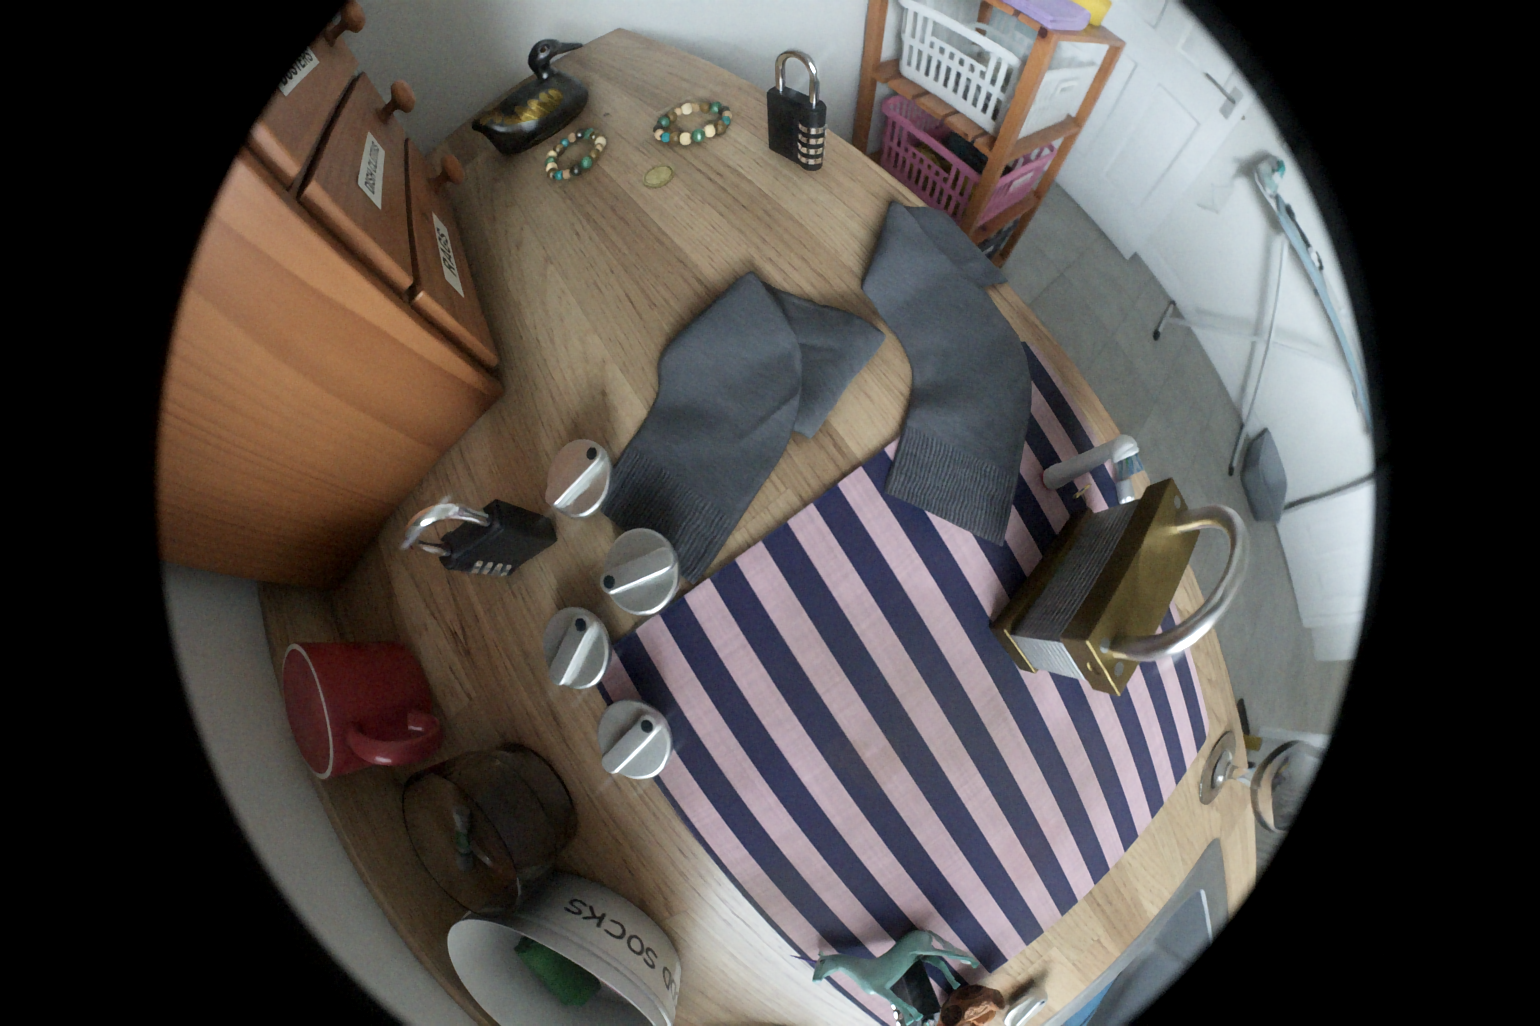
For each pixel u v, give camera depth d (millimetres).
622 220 283
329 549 203
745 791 201
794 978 170
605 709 196
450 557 177
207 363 57
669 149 299
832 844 192
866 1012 155
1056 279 1274
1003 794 191
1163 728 186
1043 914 164
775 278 264
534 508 240
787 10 493
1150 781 178
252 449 106
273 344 92
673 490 236
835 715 208
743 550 231
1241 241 729
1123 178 1049
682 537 231
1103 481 225
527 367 260
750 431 241
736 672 215
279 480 134
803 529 229
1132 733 189
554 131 315
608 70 347
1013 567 219
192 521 71
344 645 168
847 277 263
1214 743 175
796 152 277
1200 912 125
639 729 187
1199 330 1187
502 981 128
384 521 241
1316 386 596
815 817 196
